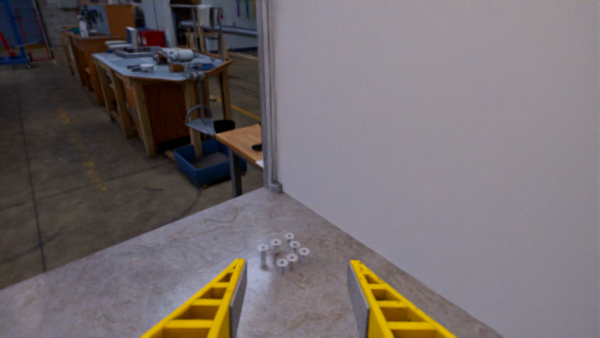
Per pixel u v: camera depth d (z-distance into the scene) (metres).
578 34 0.402
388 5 0.584
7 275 1.839
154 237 0.829
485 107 0.507
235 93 5.390
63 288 0.682
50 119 4.191
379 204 0.732
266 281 0.702
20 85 5.794
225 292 0.118
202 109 2.737
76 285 0.689
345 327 0.605
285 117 0.913
